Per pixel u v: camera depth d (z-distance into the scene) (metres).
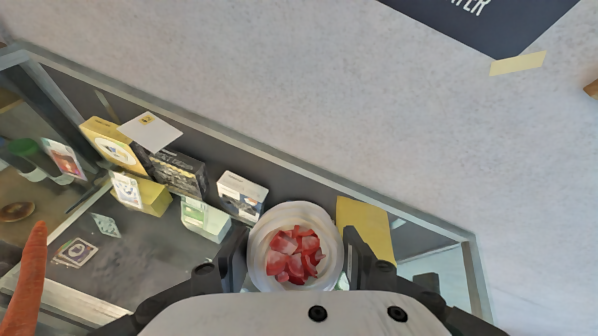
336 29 0.284
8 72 0.545
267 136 0.490
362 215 0.443
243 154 0.540
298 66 0.339
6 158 0.774
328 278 0.126
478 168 0.382
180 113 0.493
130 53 0.426
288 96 0.389
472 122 0.323
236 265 0.117
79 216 0.782
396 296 0.077
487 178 0.392
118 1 0.349
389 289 0.089
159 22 0.355
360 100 0.351
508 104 0.289
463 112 0.315
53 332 0.259
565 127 0.289
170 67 0.422
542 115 0.287
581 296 0.599
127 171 0.905
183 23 0.343
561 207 0.391
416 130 0.362
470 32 0.243
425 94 0.312
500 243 0.528
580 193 0.358
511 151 0.339
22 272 0.261
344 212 0.433
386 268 0.106
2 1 0.425
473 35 0.244
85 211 0.795
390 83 0.316
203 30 0.342
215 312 0.068
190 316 0.066
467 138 0.345
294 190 0.599
